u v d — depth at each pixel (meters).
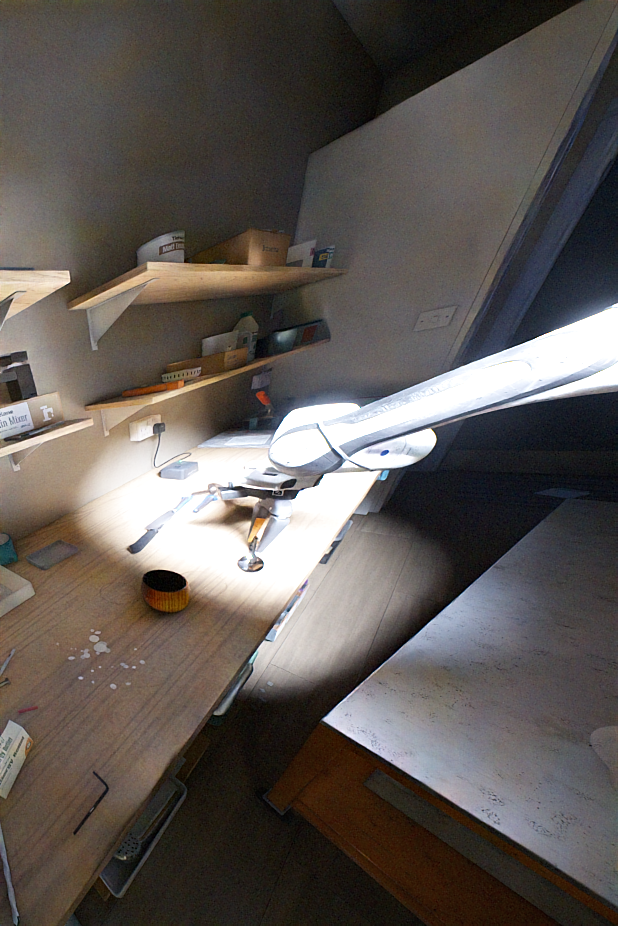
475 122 0.957
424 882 0.500
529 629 0.487
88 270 0.762
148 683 0.418
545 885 0.433
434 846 0.530
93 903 0.657
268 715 0.910
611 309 0.236
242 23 0.804
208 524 0.761
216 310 1.162
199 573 0.601
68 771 0.344
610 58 1.085
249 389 1.578
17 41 0.527
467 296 1.135
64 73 0.587
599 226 1.245
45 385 0.795
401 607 1.139
